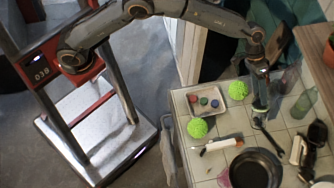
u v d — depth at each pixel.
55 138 2.358
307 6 1.694
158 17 3.052
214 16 1.331
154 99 2.720
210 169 1.625
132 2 1.266
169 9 1.294
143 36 2.963
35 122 2.401
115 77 2.071
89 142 2.354
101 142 2.357
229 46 2.910
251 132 1.709
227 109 1.756
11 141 2.541
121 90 2.152
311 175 1.599
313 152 1.648
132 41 2.938
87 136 2.372
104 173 2.270
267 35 2.180
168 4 1.289
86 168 2.280
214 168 1.628
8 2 2.533
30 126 2.594
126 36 2.957
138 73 2.812
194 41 2.151
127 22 1.359
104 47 1.902
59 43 1.553
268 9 2.106
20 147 2.525
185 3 1.291
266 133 1.701
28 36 2.925
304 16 1.734
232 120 1.732
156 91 2.750
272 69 2.192
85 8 1.697
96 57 1.700
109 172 2.274
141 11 1.290
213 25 1.346
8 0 2.542
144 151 2.443
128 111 2.303
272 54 2.040
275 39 1.997
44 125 2.394
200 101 1.748
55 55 1.684
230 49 2.898
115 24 1.372
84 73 1.659
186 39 2.355
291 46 1.912
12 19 2.560
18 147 2.524
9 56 1.574
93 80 2.473
